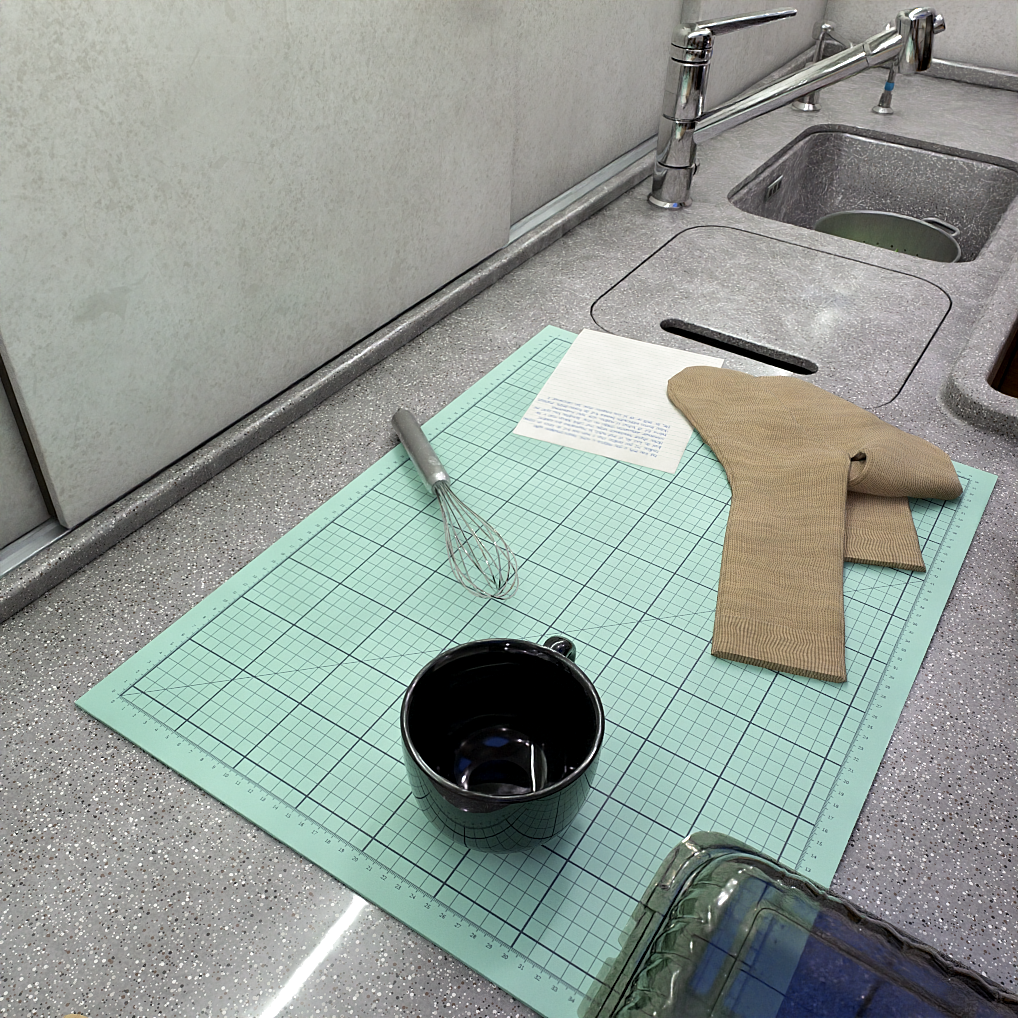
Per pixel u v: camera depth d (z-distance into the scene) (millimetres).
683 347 998
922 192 1522
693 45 1138
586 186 1261
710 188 1322
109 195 644
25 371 640
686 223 1232
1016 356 1628
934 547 766
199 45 661
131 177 654
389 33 816
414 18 836
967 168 1471
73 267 641
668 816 576
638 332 1019
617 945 515
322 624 685
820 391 927
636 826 570
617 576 731
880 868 557
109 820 567
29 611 691
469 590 685
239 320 791
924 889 548
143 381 729
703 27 1140
